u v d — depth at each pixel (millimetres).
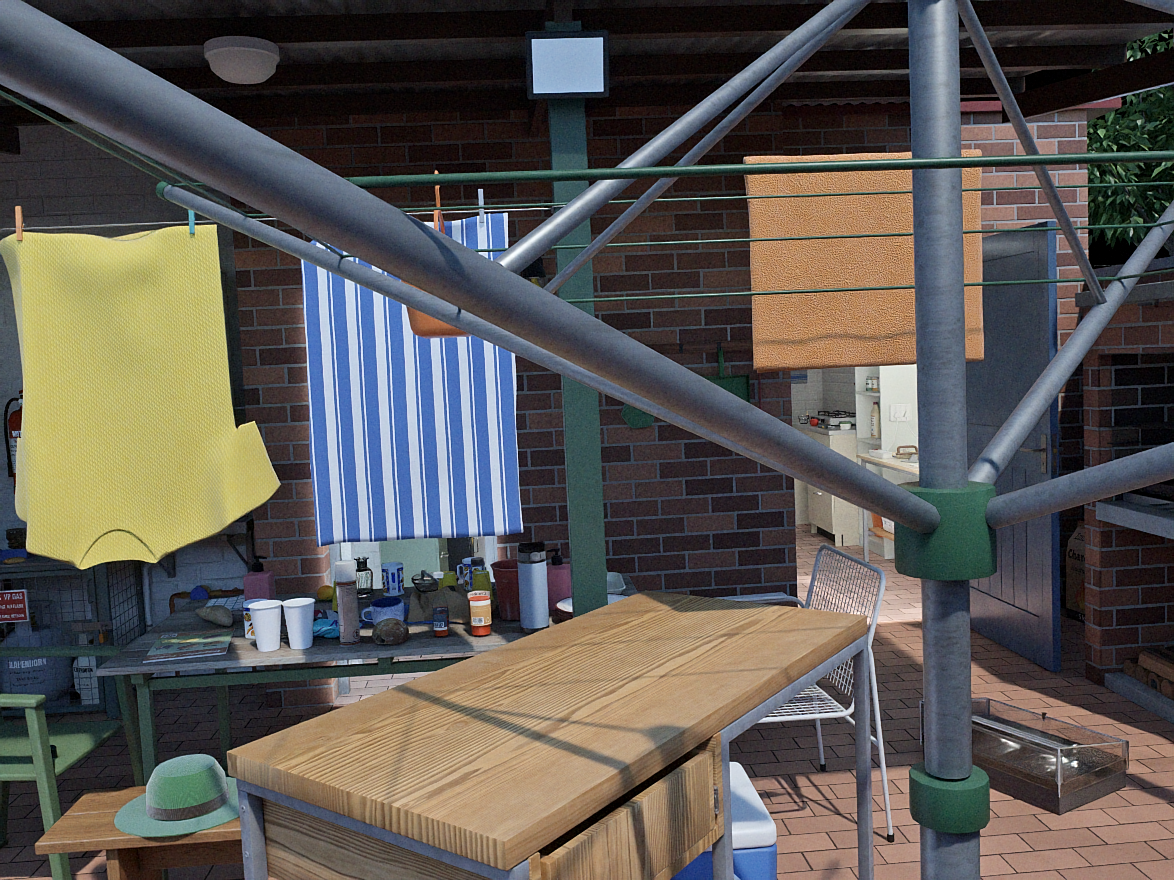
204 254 2149
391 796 1194
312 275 2156
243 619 2908
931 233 795
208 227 2145
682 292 4535
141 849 2452
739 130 4501
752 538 4642
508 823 1109
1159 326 3778
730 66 3632
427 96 4288
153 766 2724
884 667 4711
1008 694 4267
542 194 4458
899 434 7065
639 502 4591
